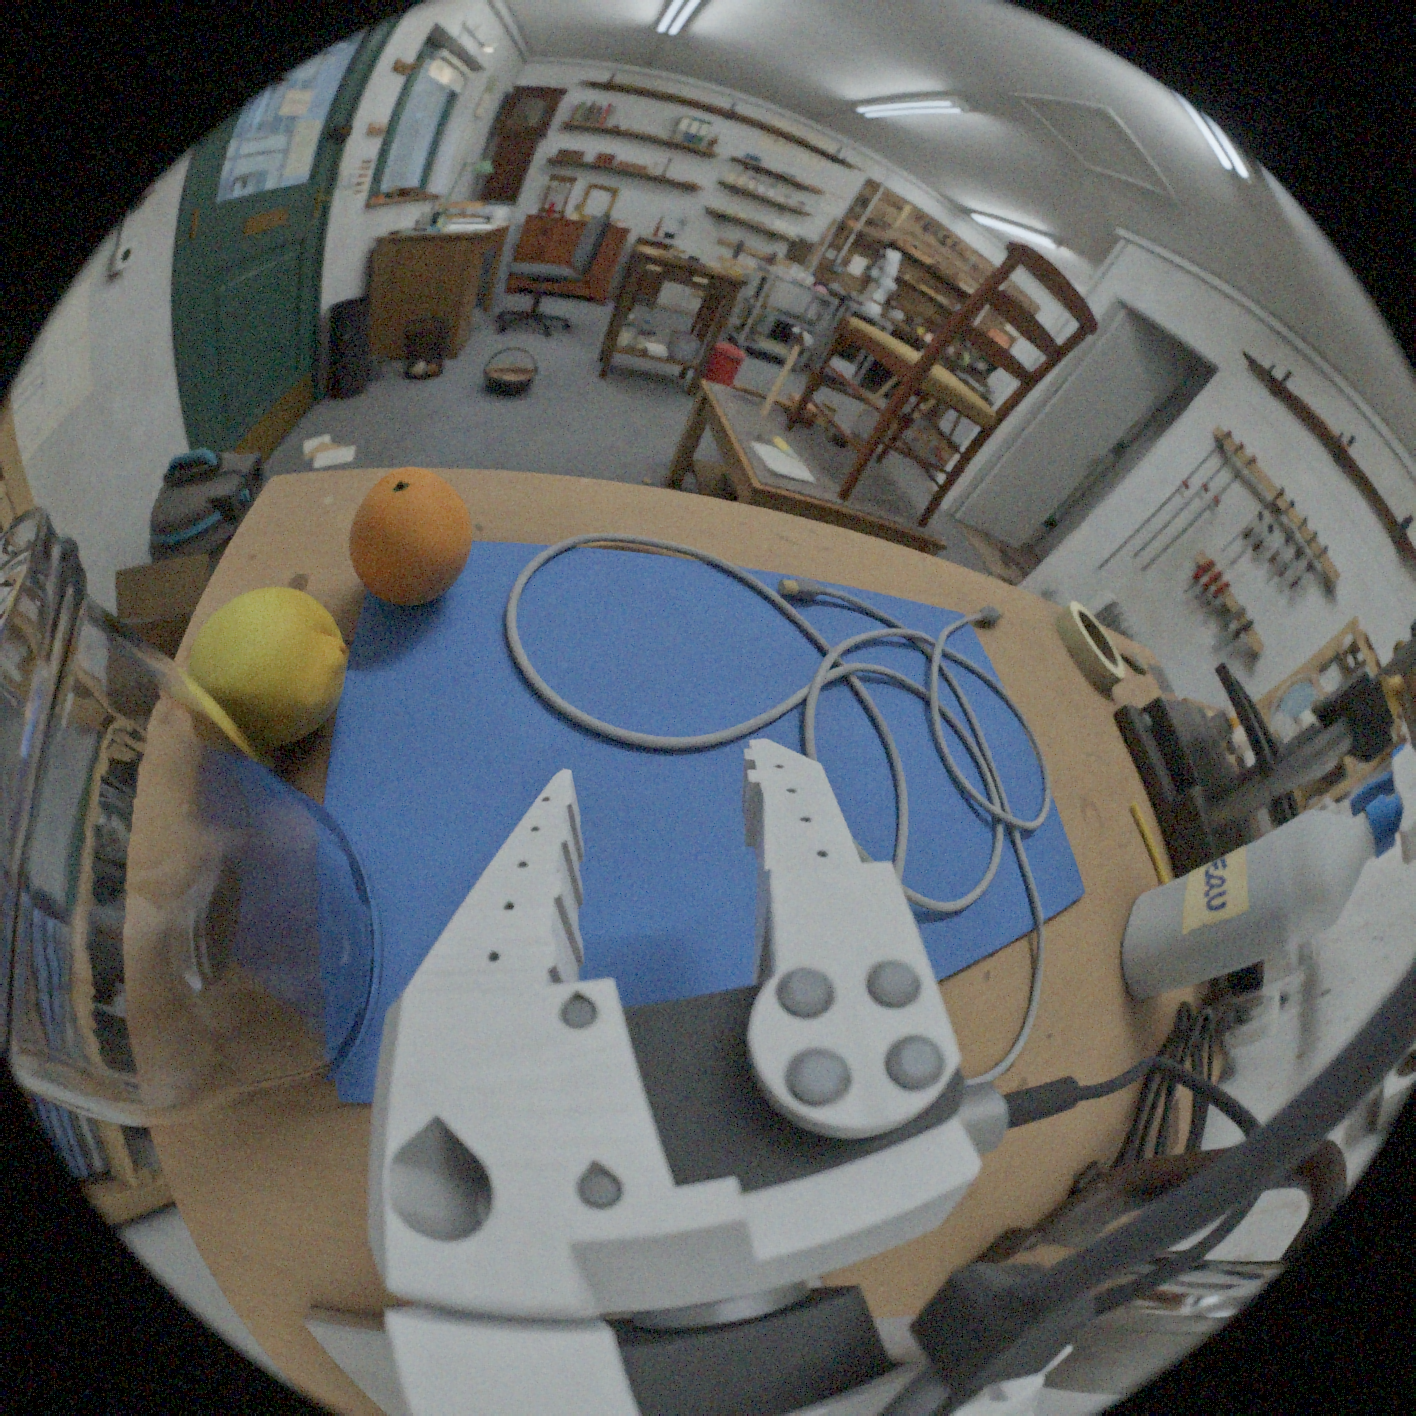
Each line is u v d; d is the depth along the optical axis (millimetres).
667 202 2497
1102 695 397
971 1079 148
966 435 3953
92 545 327
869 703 222
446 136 966
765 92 1302
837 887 59
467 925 63
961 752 239
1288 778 206
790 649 226
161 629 525
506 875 74
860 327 1019
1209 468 1198
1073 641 400
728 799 174
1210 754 404
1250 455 956
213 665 82
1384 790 75
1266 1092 135
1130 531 1709
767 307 3013
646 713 179
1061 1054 171
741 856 164
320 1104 76
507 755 151
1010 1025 171
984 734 256
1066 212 1225
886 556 326
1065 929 214
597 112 1405
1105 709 383
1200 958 165
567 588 195
